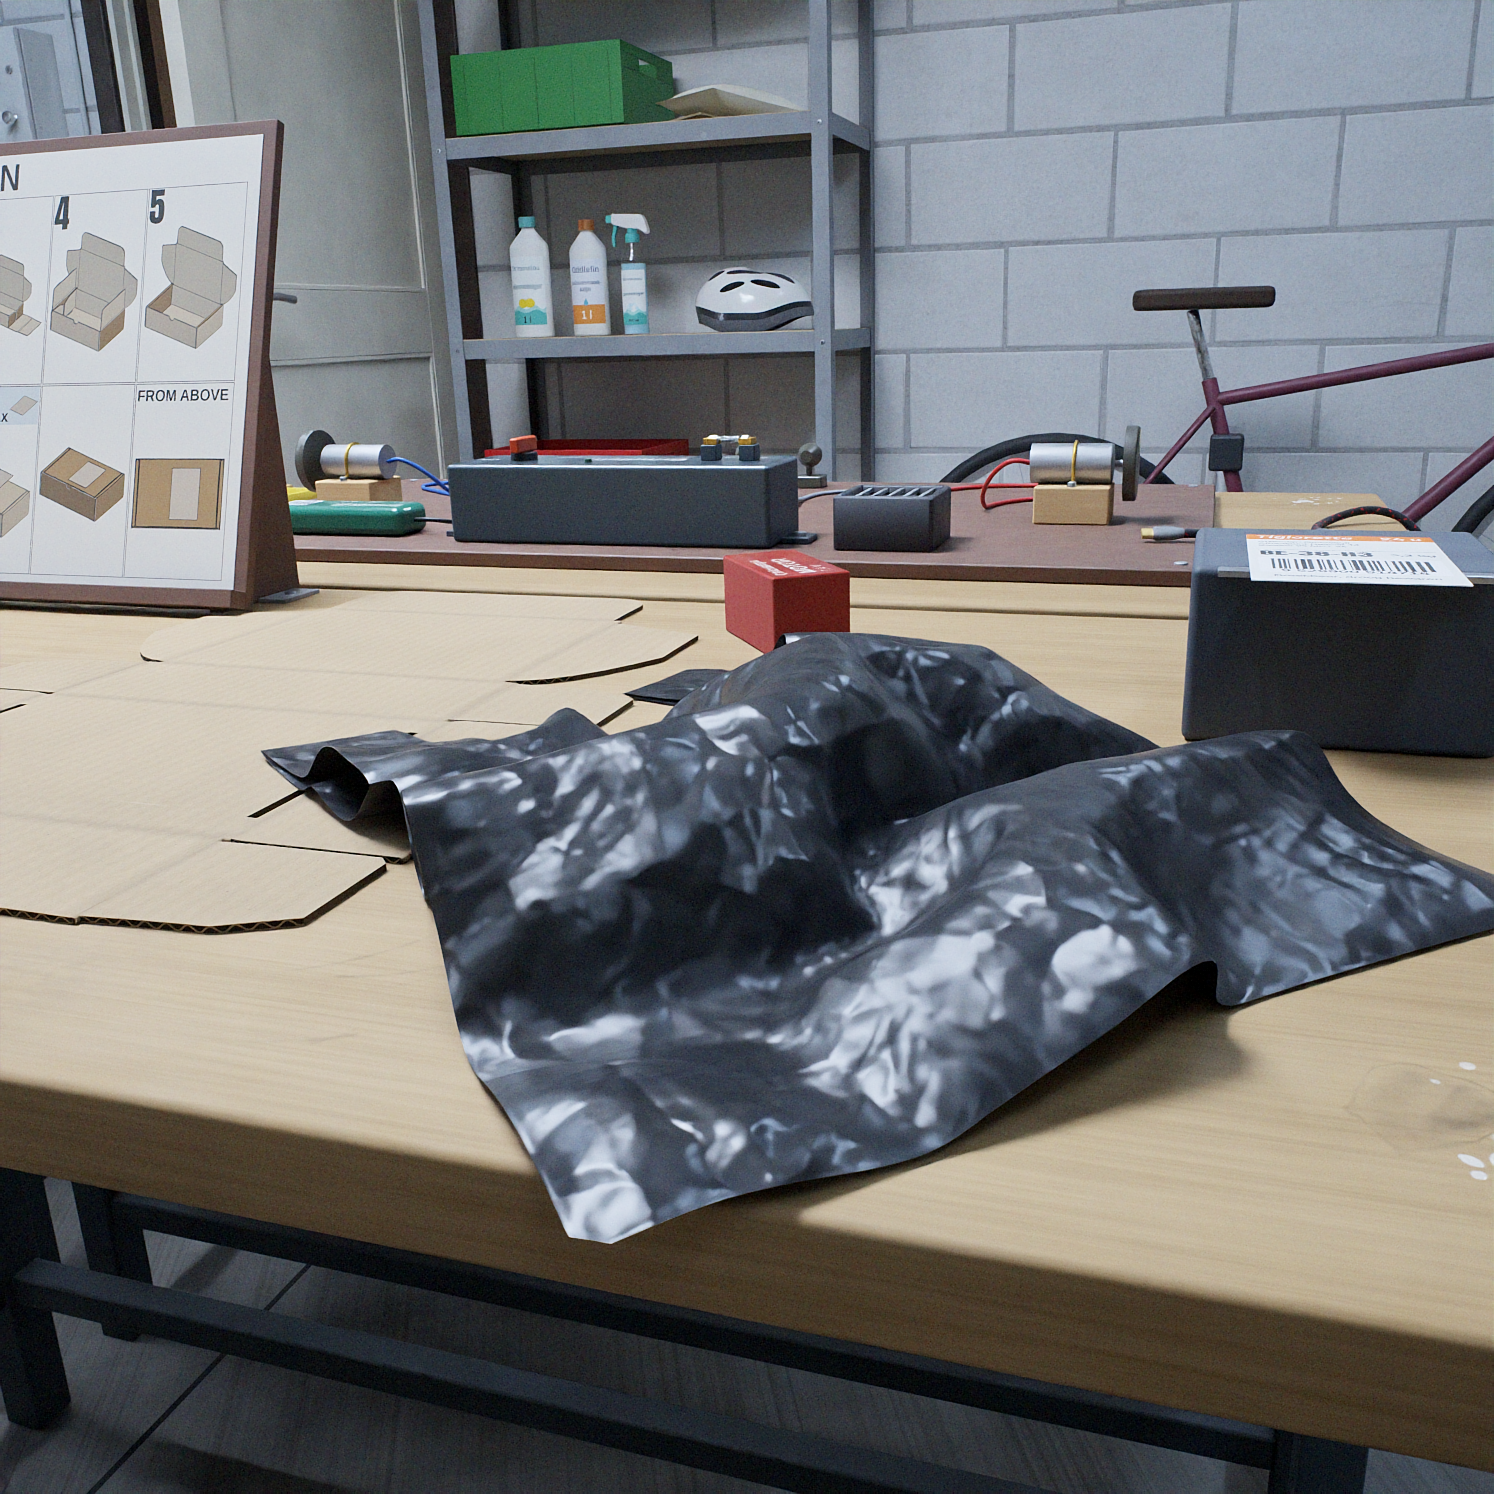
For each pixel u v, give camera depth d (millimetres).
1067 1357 266
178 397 904
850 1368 1111
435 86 2911
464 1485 1199
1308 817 433
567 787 378
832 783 414
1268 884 399
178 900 434
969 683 519
